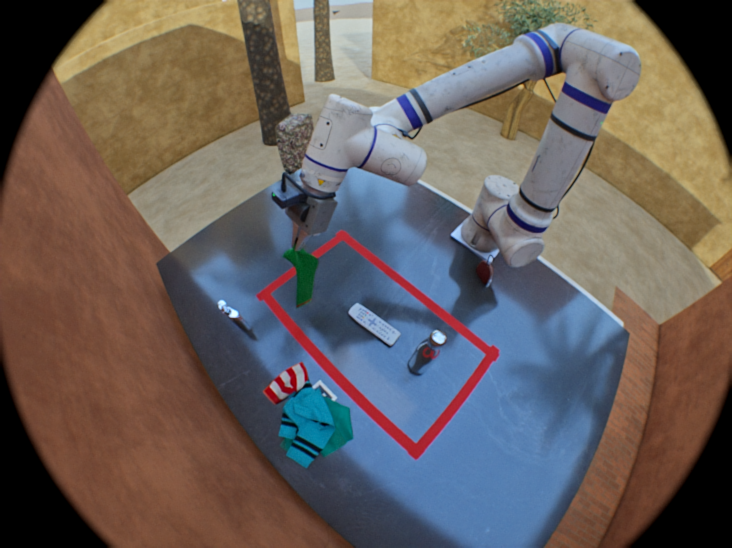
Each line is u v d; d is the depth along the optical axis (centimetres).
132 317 59.4
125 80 192.6
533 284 96.3
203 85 284.5
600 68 29.2
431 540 47.5
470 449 63.0
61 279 32.5
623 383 146.1
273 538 35.8
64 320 28.2
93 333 35.9
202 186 283.3
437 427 67.4
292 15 296.4
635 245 239.7
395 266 100.6
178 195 275.8
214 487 37.3
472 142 348.0
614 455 114.5
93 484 14.5
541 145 54.6
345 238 108.5
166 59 217.2
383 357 80.4
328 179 50.0
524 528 46.2
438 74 430.0
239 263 100.8
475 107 429.6
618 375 71.2
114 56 160.6
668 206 251.9
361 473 59.9
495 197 83.5
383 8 382.0
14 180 22.6
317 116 392.5
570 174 52.7
